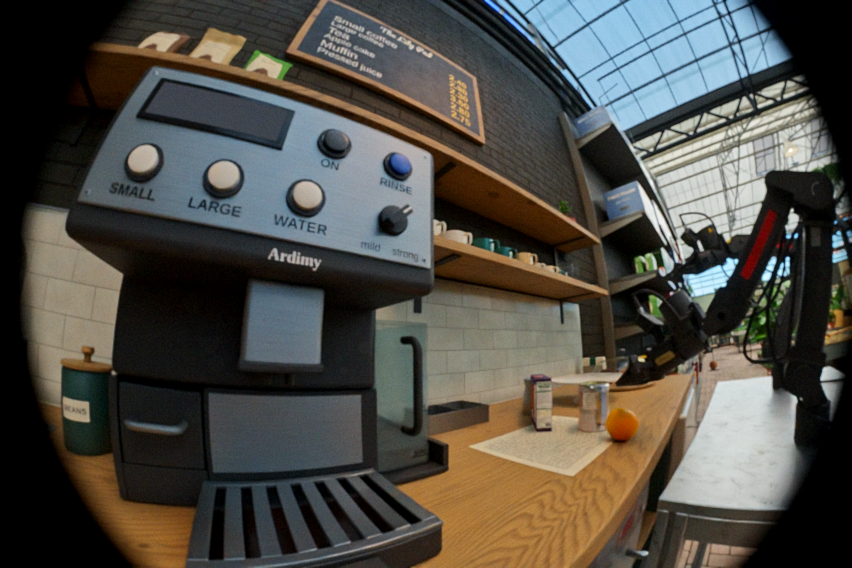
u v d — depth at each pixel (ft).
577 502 0.831
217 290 0.834
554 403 2.856
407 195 0.905
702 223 32.462
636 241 6.923
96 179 0.335
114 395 0.524
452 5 4.633
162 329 0.699
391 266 0.824
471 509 0.891
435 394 2.684
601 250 6.029
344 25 2.881
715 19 5.672
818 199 0.491
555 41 11.741
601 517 0.688
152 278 0.660
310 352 0.717
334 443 0.994
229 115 0.569
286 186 0.660
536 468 1.235
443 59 4.086
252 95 0.622
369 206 0.808
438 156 2.543
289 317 0.702
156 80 0.430
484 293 3.419
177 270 0.583
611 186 8.747
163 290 0.725
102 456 0.573
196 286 0.773
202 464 0.663
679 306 1.244
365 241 0.777
